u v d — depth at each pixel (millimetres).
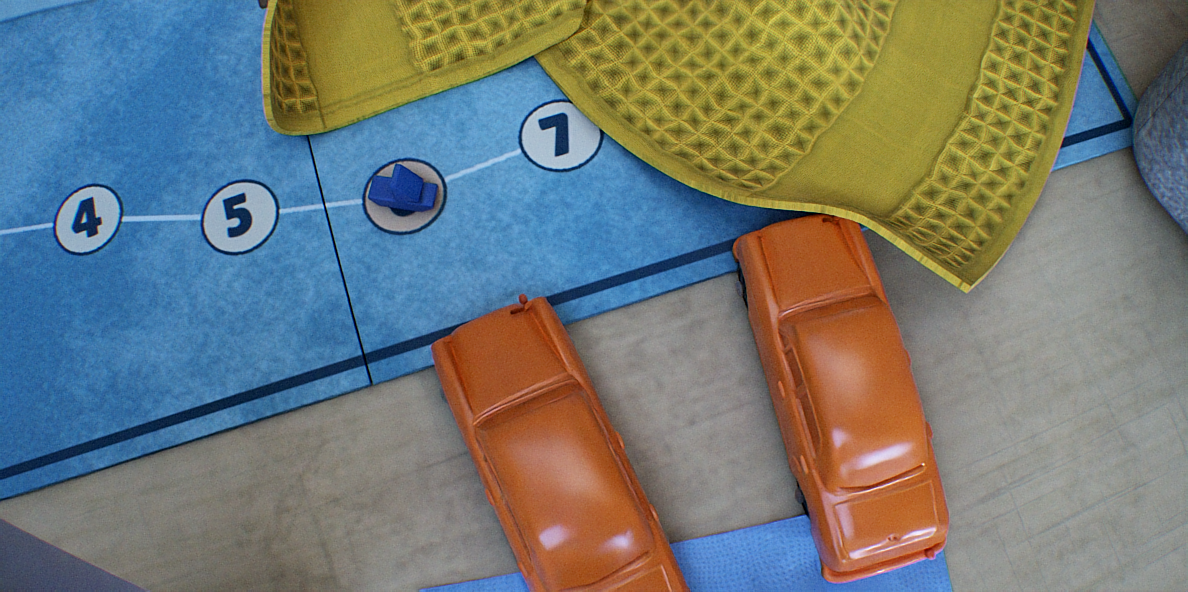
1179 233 351
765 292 318
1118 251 349
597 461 289
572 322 341
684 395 335
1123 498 322
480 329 316
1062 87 363
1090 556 317
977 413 332
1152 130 329
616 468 290
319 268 345
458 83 364
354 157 358
